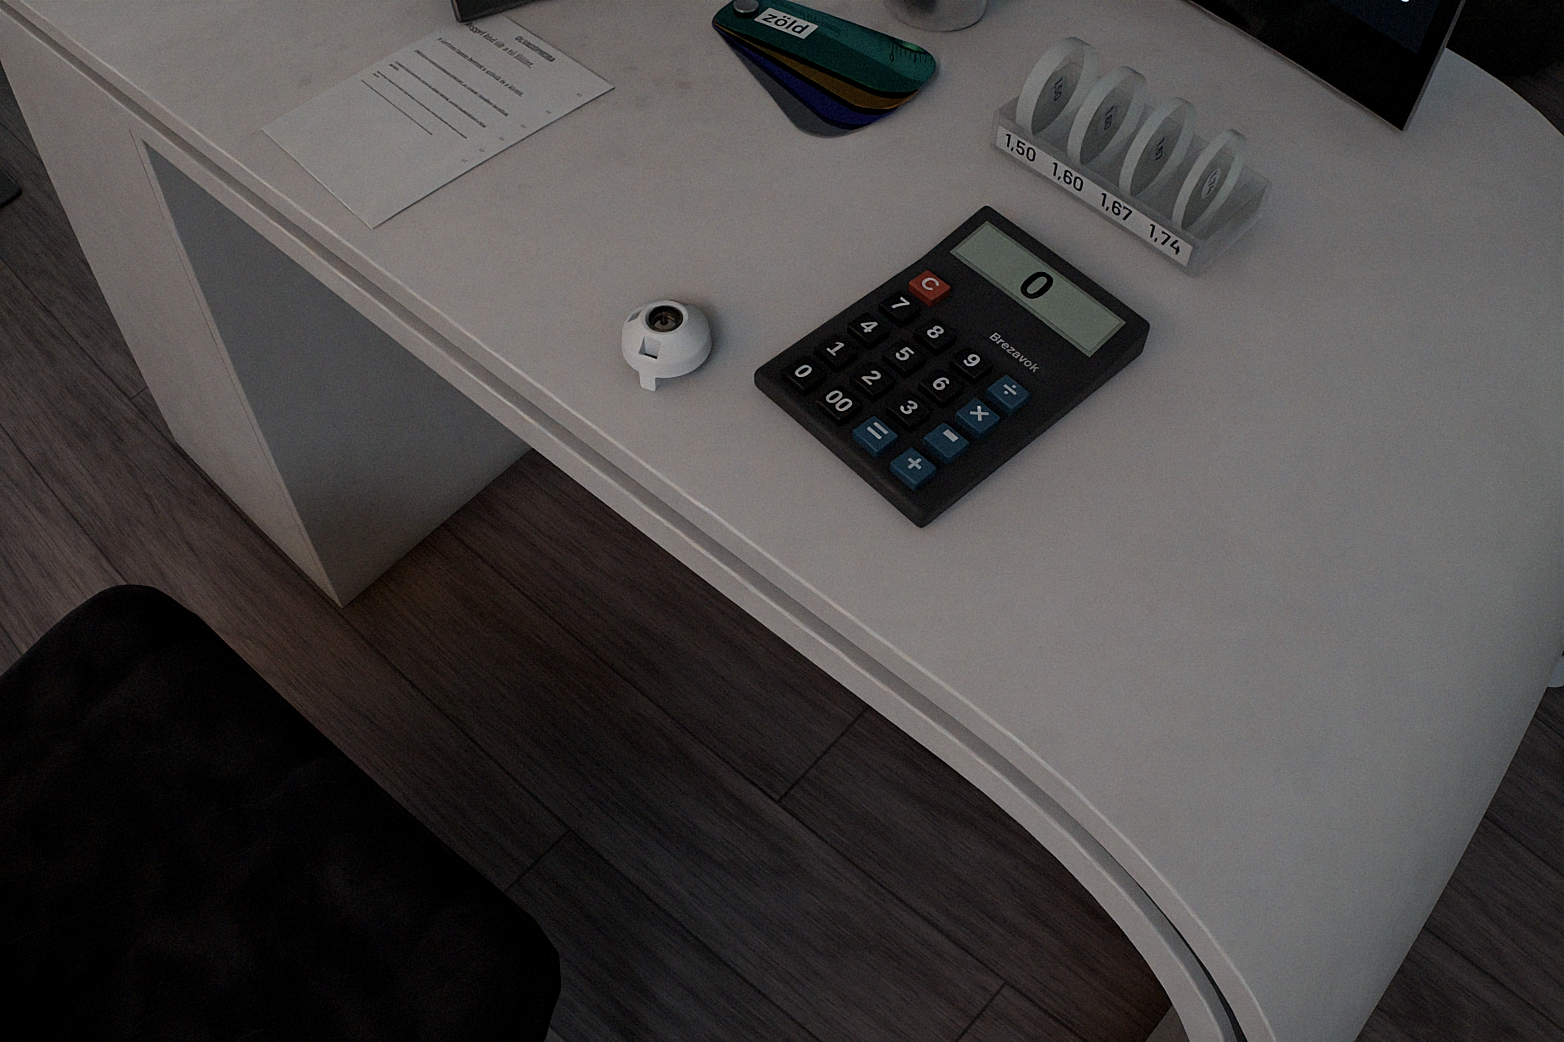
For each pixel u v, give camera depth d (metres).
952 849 1.256
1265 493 0.571
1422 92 0.676
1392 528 0.581
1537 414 0.650
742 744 1.320
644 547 1.450
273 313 1.087
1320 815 0.529
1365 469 0.588
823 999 1.175
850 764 1.308
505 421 0.654
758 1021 1.163
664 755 1.314
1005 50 0.743
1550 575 0.651
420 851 0.781
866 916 1.220
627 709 1.342
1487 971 1.158
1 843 0.772
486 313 0.625
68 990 0.729
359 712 1.338
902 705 0.551
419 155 0.689
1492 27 1.827
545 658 1.374
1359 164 0.695
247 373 1.101
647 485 0.585
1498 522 0.617
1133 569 0.545
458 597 1.415
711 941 1.207
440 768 1.304
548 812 1.279
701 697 1.350
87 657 0.841
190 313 1.075
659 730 1.329
